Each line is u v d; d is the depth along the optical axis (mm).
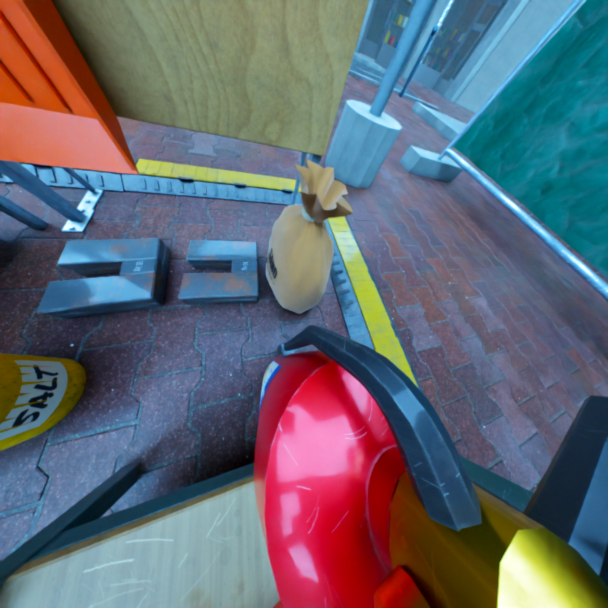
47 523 244
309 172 249
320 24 240
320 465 63
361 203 935
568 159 794
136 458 297
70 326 363
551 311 903
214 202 655
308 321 511
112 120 261
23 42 199
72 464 276
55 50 186
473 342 641
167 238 527
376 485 58
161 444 314
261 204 718
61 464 273
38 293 376
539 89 840
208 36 234
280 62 267
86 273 413
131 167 303
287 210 345
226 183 664
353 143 832
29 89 228
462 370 566
